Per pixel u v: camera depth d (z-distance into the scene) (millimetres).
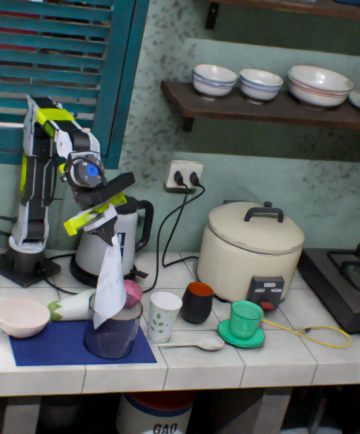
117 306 2205
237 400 2615
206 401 2816
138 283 2587
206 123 2619
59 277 2532
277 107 2501
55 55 2393
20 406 2241
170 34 2460
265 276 2507
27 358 2182
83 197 2150
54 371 2171
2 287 2433
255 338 2440
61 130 2194
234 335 2414
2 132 2449
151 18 2423
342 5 2395
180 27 2459
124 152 2585
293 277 2795
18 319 2285
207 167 2689
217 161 2689
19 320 2285
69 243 2671
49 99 2381
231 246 2490
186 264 2735
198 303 2417
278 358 2398
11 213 2570
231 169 2716
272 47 2568
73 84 6266
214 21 2472
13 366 2152
